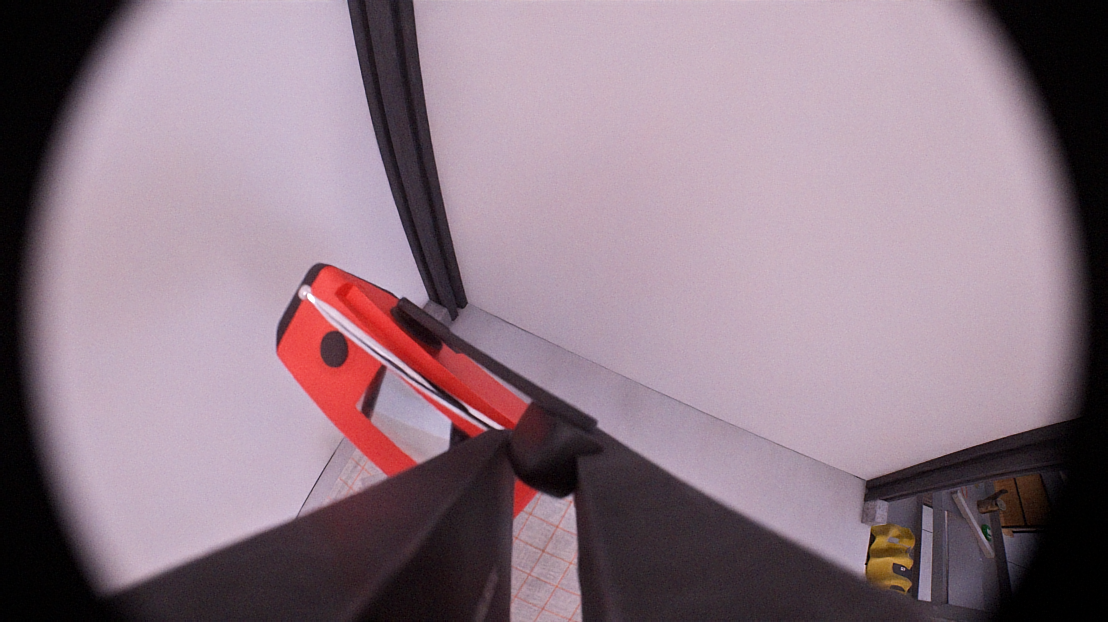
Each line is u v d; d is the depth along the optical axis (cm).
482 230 28.3
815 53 7.8
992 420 11.6
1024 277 6.5
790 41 8.1
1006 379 9.5
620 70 13.3
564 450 5.7
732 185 15.3
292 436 22.7
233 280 13.9
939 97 5.6
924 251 10.1
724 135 13.4
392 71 15.4
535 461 5.7
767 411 28.1
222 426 14.9
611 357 34.2
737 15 8.4
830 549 23.5
